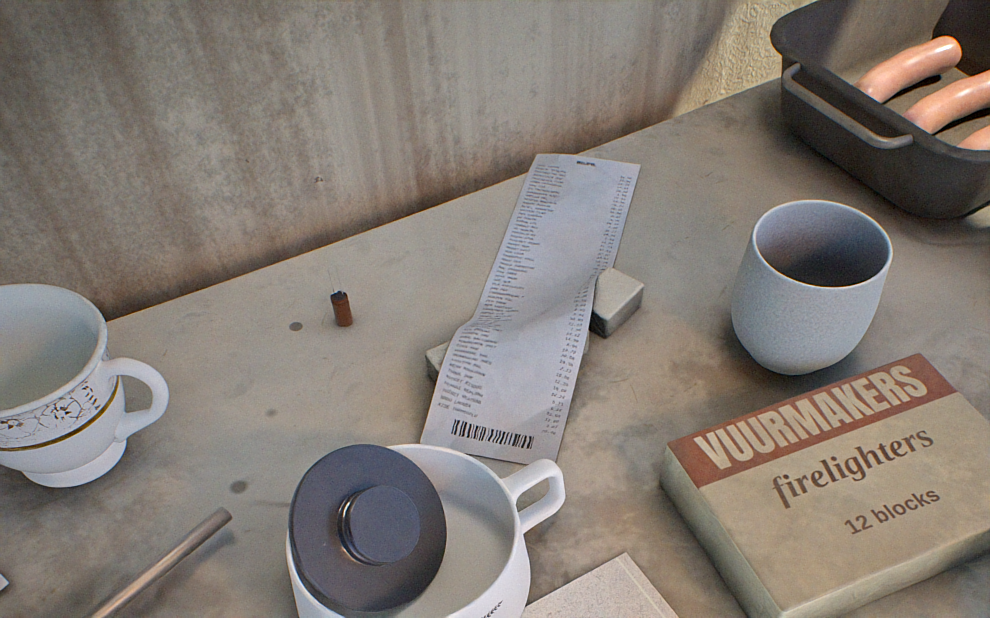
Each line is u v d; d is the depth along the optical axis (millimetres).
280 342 543
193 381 523
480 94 650
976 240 609
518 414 511
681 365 540
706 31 726
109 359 449
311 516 405
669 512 478
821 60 678
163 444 496
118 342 539
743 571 428
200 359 533
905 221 620
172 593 444
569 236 604
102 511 471
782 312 485
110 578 448
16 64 488
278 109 578
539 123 697
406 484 437
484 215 615
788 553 423
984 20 723
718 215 620
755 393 528
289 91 573
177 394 517
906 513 438
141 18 503
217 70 542
